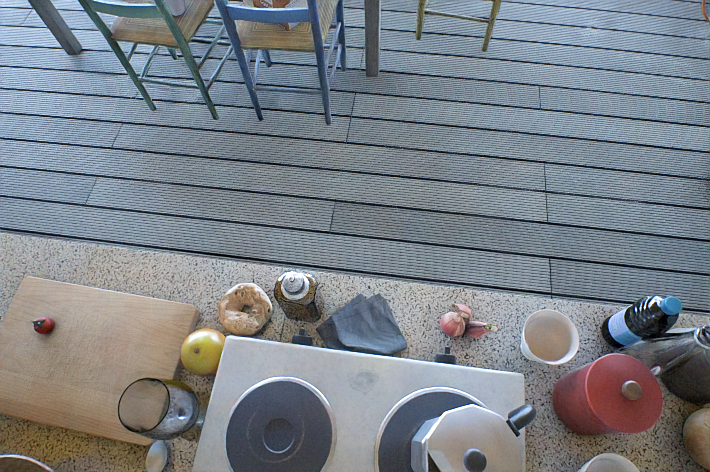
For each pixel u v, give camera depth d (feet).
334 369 2.182
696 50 7.531
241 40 5.715
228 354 2.223
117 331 2.460
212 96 7.238
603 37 7.691
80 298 2.549
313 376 2.169
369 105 7.082
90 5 5.336
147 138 6.876
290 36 5.709
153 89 7.332
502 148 6.665
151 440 2.209
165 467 2.217
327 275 2.663
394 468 1.955
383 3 8.169
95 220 6.251
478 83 7.253
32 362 2.389
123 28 5.864
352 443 2.033
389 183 6.424
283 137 6.870
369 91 7.217
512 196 6.292
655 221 6.080
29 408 2.282
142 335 2.448
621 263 5.811
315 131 6.868
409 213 6.203
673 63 7.399
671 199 6.225
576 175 6.435
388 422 2.040
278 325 2.534
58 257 2.747
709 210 6.145
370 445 2.028
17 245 2.790
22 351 2.416
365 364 2.190
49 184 6.535
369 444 2.030
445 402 2.073
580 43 7.630
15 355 2.407
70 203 6.396
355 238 6.050
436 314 2.546
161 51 7.737
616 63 7.414
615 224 6.066
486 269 5.811
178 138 6.869
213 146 6.786
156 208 6.314
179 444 2.265
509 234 6.030
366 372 2.173
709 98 7.045
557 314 2.257
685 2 8.099
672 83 7.197
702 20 7.886
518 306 2.557
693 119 6.857
